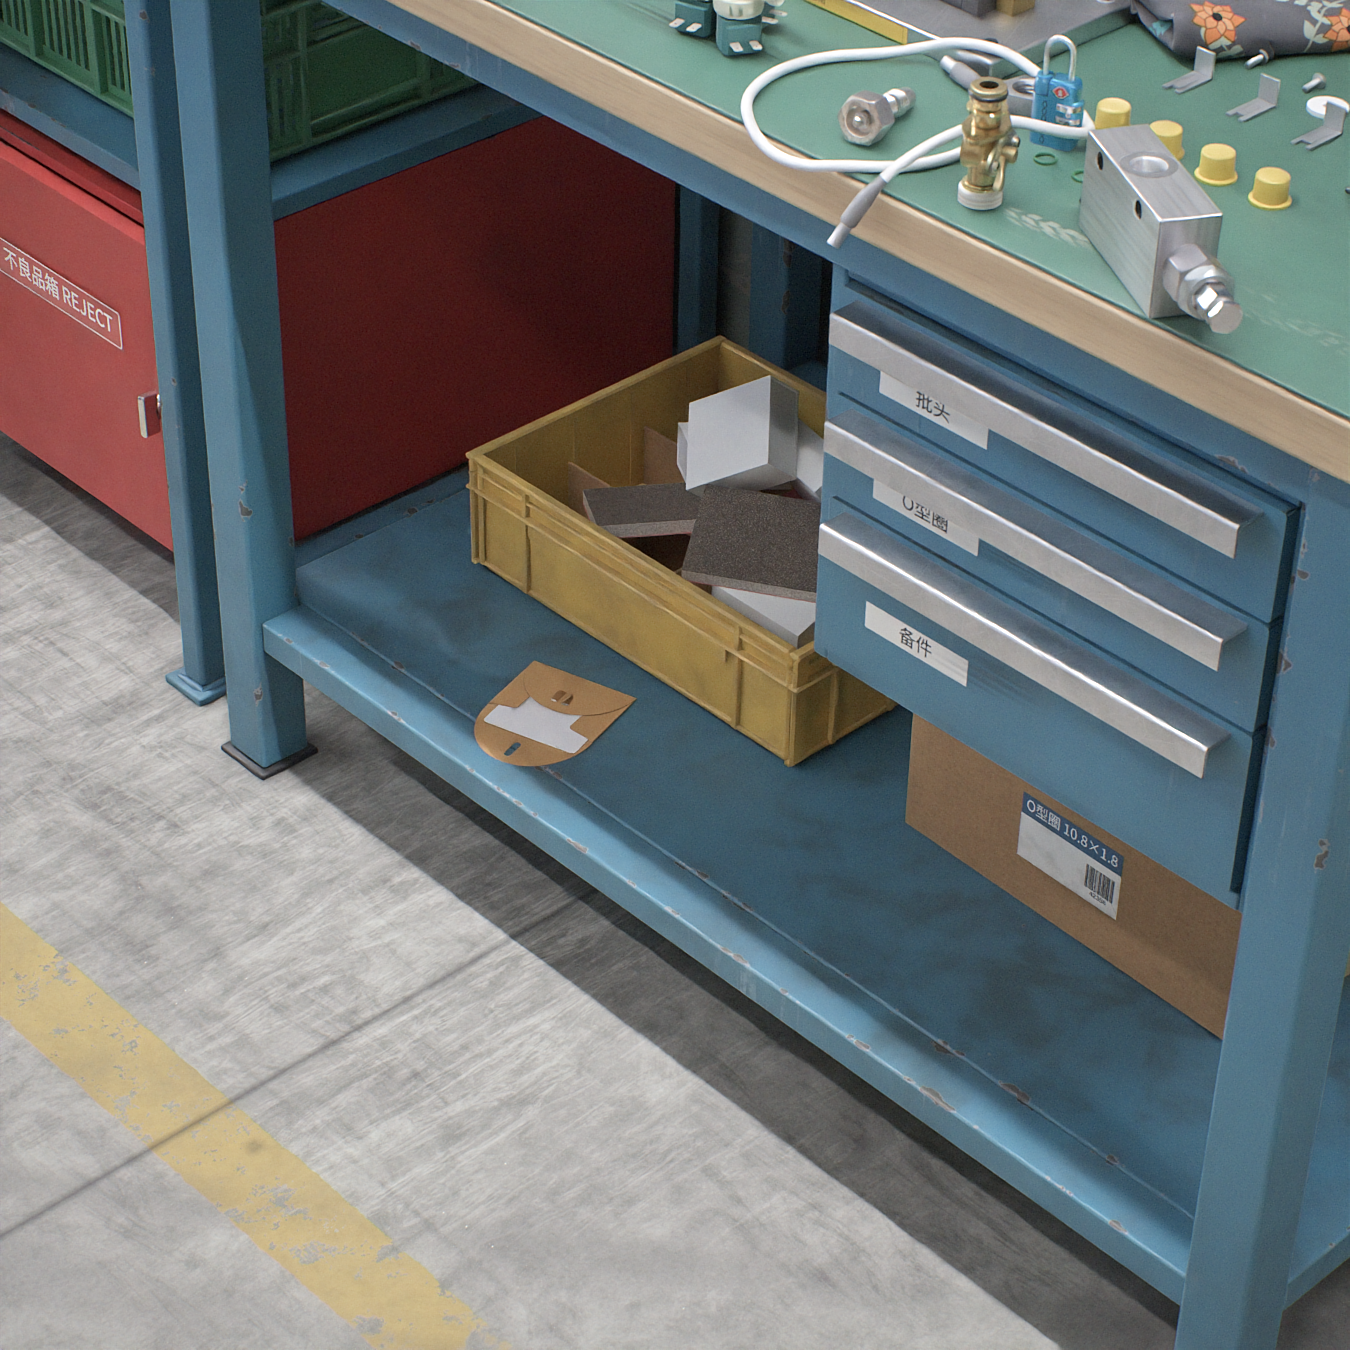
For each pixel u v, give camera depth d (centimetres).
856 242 193.7
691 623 255.3
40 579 302.2
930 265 184.4
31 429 301.4
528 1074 248.6
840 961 235.9
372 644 267.3
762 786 252.7
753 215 199.9
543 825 248.6
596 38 200.8
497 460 271.3
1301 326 172.9
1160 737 188.6
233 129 243.2
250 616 268.7
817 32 202.1
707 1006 255.3
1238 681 185.4
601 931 262.5
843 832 248.2
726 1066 249.7
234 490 262.1
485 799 253.5
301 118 271.3
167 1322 227.2
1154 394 180.1
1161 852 196.4
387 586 274.2
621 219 303.4
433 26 217.0
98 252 278.2
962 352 191.7
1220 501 179.1
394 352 289.9
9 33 288.8
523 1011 254.4
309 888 266.2
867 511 204.3
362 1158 240.8
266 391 257.9
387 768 279.6
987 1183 239.9
